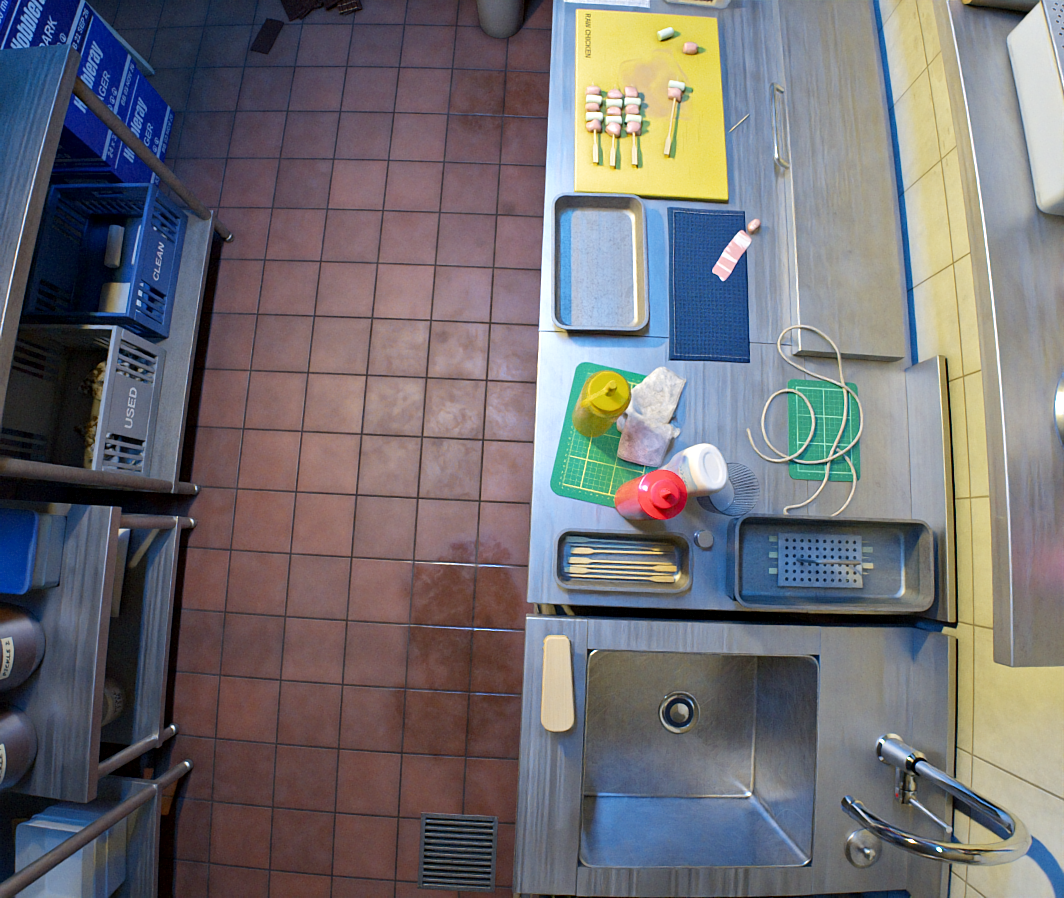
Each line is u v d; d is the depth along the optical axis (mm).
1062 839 640
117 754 1475
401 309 1942
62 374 1714
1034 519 506
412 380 1909
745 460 996
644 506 776
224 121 2035
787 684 1053
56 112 1126
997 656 506
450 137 2030
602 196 1024
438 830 1869
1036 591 497
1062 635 492
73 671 1344
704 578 968
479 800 1735
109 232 1750
